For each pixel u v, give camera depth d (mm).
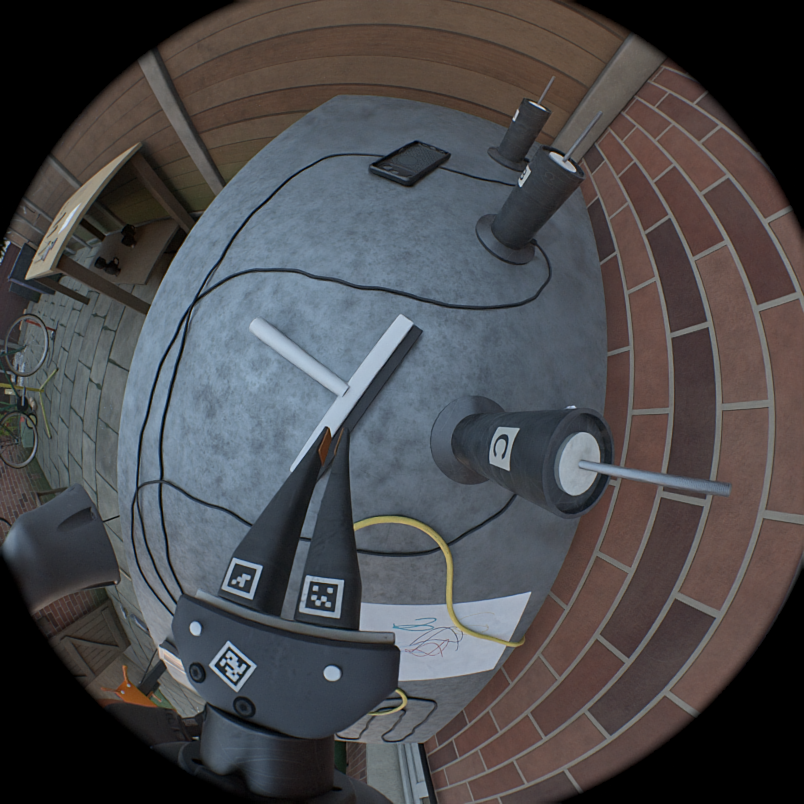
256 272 238
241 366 229
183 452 210
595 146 271
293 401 233
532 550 250
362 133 279
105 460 771
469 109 338
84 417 743
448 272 265
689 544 102
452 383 254
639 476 61
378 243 258
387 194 267
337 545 87
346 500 113
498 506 249
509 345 266
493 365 261
